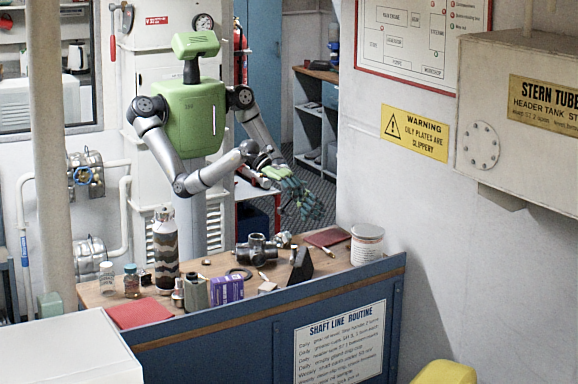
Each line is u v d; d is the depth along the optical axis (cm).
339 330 213.8
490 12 195.6
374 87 244.9
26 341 76.2
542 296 181.8
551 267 179.3
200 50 274.8
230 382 194.4
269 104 561.1
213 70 330.5
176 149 276.4
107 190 331.7
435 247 220.0
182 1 321.5
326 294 209.7
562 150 148.2
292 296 202.9
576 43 160.6
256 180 390.0
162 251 203.5
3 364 71.1
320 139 591.1
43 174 177.6
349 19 255.8
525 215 187.4
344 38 259.0
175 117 274.9
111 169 331.9
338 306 212.7
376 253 224.1
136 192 321.7
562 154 148.3
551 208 150.6
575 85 144.9
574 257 172.7
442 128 215.7
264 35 552.8
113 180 332.9
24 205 310.7
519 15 187.6
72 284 184.0
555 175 150.0
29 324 80.0
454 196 212.0
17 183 297.6
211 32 282.9
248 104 294.1
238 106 292.5
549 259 179.9
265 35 553.3
